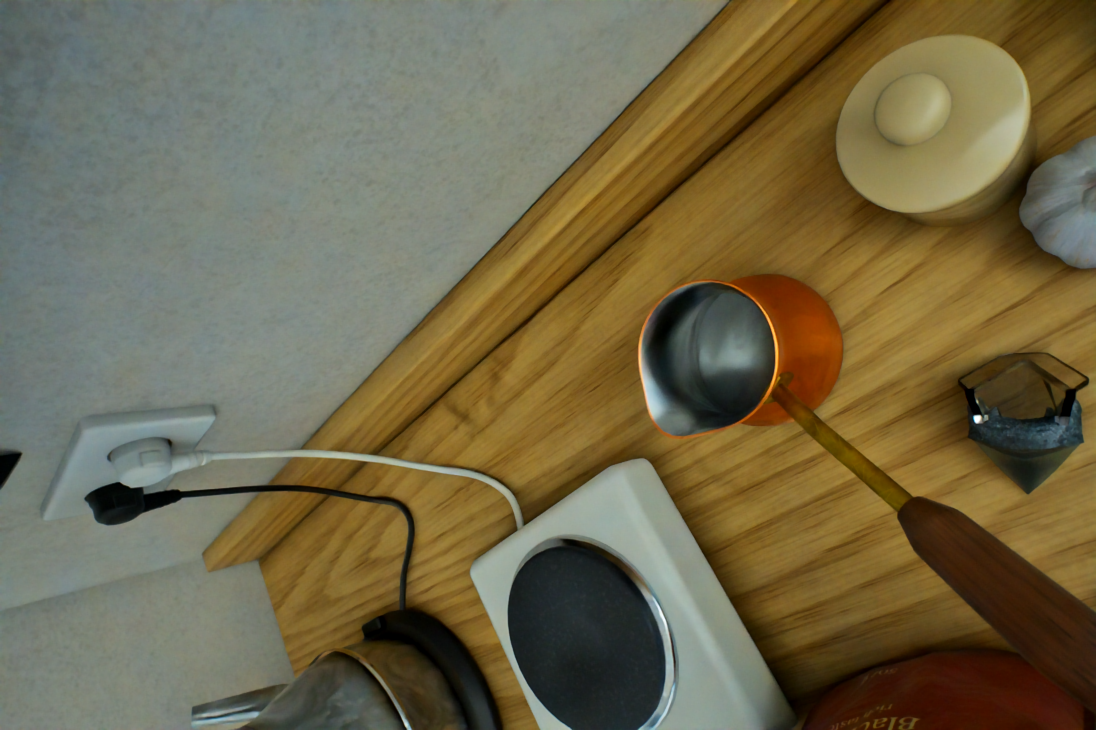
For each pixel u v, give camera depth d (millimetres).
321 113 265
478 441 524
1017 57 286
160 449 432
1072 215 245
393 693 489
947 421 312
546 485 480
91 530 551
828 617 354
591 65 310
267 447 559
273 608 772
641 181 376
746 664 352
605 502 383
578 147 366
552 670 404
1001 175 244
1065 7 274
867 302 332
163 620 719
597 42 298
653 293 413
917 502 228
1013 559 199
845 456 257
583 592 384
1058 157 255
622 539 376
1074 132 275
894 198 261
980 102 238
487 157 338
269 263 337
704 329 387
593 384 447
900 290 322
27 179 232
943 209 256
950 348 309
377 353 489
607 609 374
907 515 227
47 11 187
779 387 300
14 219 244
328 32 233
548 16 272
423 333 468
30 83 203
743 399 374
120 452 420
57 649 645
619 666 370
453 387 541
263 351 413
